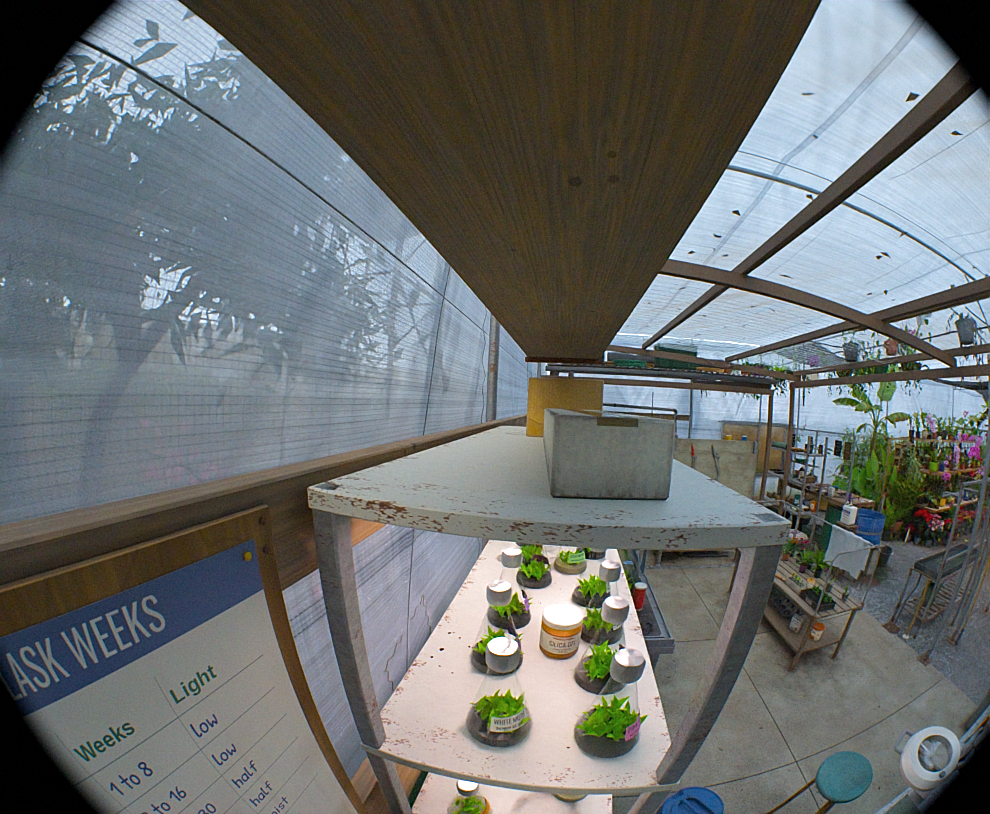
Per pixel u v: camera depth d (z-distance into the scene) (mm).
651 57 108
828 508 3478
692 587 3180
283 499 285
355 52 105
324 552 296
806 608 1652
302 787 186
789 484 4475
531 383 914
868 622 1686
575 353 1265
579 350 1189
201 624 159
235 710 158
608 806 417
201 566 172
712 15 65
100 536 97
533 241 379
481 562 986
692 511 274
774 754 903
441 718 391
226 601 189
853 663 1316
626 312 658
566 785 268
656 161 205
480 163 231
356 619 315
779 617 2099
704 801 622
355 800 264
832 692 1158
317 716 262
